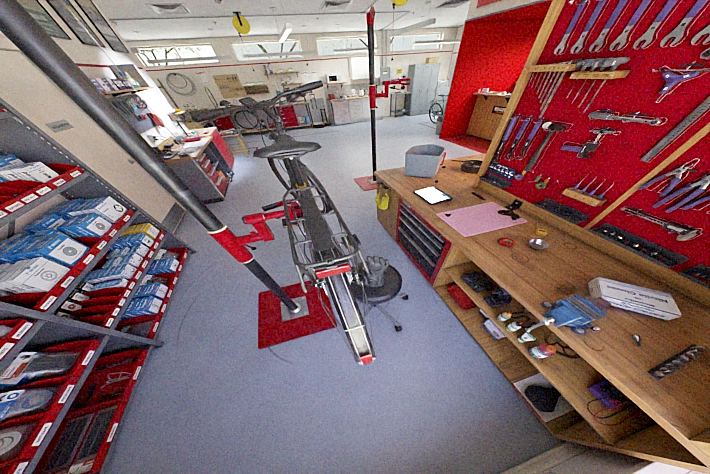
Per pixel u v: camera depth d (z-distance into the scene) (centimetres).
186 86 606.9
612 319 82.2
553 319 75.0
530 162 123.7
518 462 104.3
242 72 617.0
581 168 105.8
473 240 122.7
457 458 106.6
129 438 119.9
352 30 606.8
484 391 127.3
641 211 91.6
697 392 63.5
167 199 290.4
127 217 174.5
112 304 146.1
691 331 77.1
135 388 133.7
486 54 431.5
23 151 138.9
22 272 104.8
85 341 120.5
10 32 41.4
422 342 151.7
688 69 70.3
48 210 153.9
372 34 216.5
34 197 119.7
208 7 380.7
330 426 118.9
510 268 104.8
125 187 228.8
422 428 116.0
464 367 137.9
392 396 128.0
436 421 118.0
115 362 145.5
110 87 229.4
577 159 106.0
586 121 98.0
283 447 113.4
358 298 124.7
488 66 450.3
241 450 113.4
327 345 154.0
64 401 101.9
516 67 468.2
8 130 129.8
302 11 438.2
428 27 651.0
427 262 175.2
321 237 49.5
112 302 147.4
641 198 90.4
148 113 311.9
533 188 131.2
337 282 50.7
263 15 436.1
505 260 109.2
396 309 173.4
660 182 84.1
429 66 700.9
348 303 50.1
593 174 102.3
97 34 274.7
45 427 93.4
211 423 123.0
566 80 99.5
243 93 653.2
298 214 96.0
